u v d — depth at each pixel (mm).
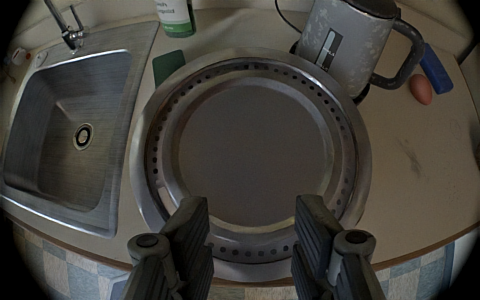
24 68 497
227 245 237
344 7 252
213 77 314
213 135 283
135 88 436
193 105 292
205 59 315
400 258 316
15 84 473
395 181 372
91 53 484
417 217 343
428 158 387
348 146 280
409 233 333
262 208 252
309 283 86
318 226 82
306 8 517
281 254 233
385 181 373
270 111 295
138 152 265
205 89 298
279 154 275
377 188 368
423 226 335
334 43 306
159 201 254
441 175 372
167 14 418
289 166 269
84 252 317
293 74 318
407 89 451
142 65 458
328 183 254
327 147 275
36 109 535
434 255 1054
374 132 408
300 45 387
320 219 86
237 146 278
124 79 581
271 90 306
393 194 363
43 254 1026
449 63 506
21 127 461
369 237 67
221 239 240
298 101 300
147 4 496
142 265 58
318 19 307
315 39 333
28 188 465
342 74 345
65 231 327
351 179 264
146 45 481
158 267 60
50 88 573
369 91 443
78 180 535
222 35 491
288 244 237
